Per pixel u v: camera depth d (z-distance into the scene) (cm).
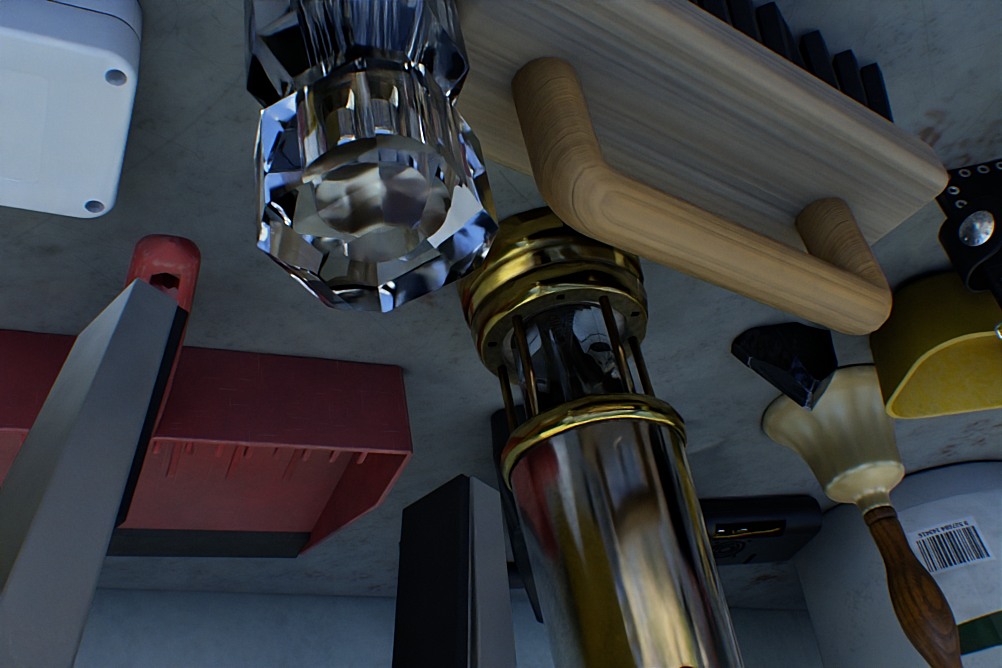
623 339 41.1
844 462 53.0
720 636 30.8
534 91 25.0
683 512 33.0
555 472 33.9
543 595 33.2
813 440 54.5
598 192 23.3
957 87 37.7
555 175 23.5
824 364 49.3
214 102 32.6
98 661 59.2
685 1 26.7
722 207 31.6
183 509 54.0
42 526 9.3
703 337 49.2
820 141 29.9
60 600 9.0
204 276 39.5
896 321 47.6
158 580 61.8
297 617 66.7
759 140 29.4
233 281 40.1
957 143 40.4
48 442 10.6
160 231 37.1
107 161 29.6
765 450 60.9
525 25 24.7
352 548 62.7
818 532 66.5
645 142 28.7
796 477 64.9
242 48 31.1
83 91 27.5
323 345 44.6
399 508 59.2
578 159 23.4
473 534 14.3
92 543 9.6
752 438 59.2
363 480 50.1
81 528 9.6
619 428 34.1
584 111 24.7
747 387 54.1
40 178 29.8
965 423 62.4
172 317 12.1
